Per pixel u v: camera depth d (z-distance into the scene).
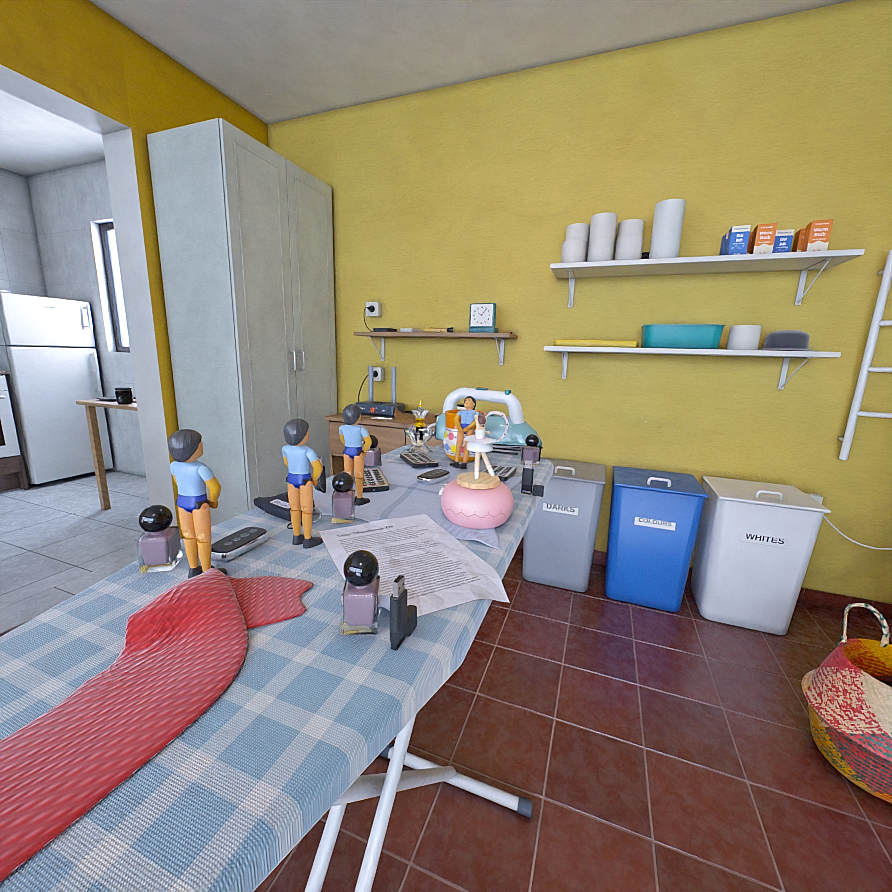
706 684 1.442
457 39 1.786
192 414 2.108
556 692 1.388
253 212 1.915
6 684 0.271
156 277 1.992
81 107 1.674
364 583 0.321
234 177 1.803
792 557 1.633
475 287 2.239
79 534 2.438
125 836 0.189
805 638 1.702
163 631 0.312
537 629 1.709
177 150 1.828
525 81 1.969
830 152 1.634
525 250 2.112
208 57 1.941
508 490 0.553
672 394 1.996
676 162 1.819
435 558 0.457
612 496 1.942
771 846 0.960
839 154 1.626
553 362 2.167
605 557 2.254
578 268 1.833
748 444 1.922
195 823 0.195
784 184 1.703
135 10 1.681
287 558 0.448
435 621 0.350
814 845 0.965
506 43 1.800
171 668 0.283
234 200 1.815
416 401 2.496
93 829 0.191
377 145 2.285
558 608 1.858
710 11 1.603
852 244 1.662
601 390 2.108
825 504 1.859
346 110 2.311
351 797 0.546
